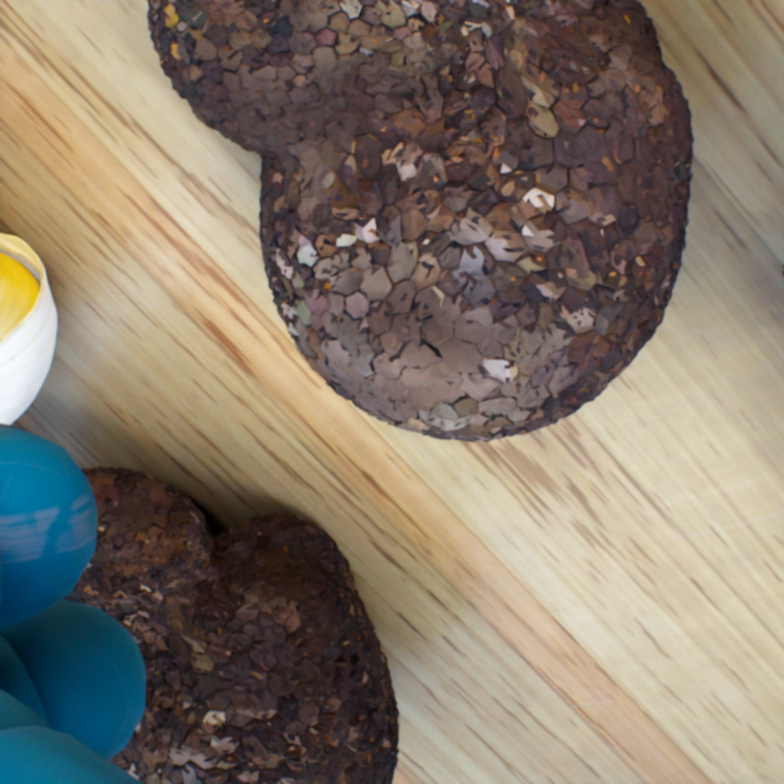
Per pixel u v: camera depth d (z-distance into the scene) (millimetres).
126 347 315
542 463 304
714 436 289
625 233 220
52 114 288
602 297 221
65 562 139
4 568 136
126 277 305
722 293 272
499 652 336
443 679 345
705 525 302
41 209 302
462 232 216
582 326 221
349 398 238
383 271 220
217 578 306
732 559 304
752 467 291
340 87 217
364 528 326
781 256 265
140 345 314
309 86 217
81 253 305
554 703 340
